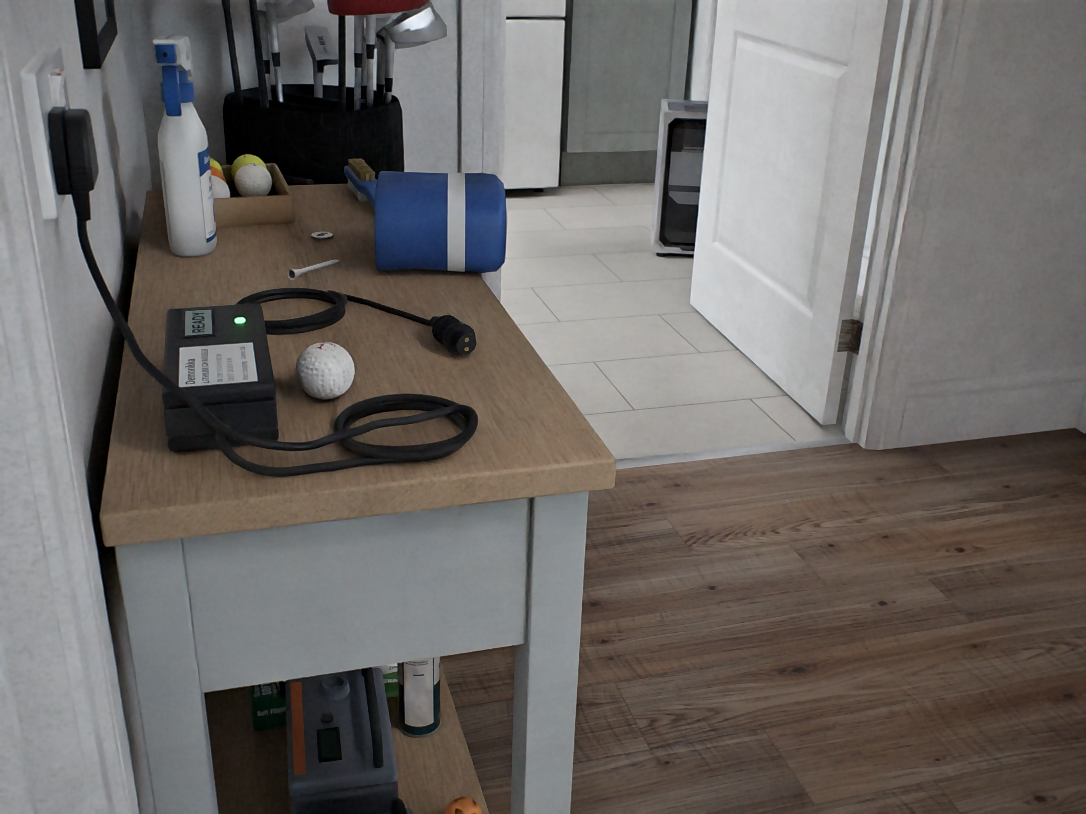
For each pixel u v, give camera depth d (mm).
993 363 2439
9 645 588
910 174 2184
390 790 1129
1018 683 1711
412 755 1290
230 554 712
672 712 1625
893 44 2172
